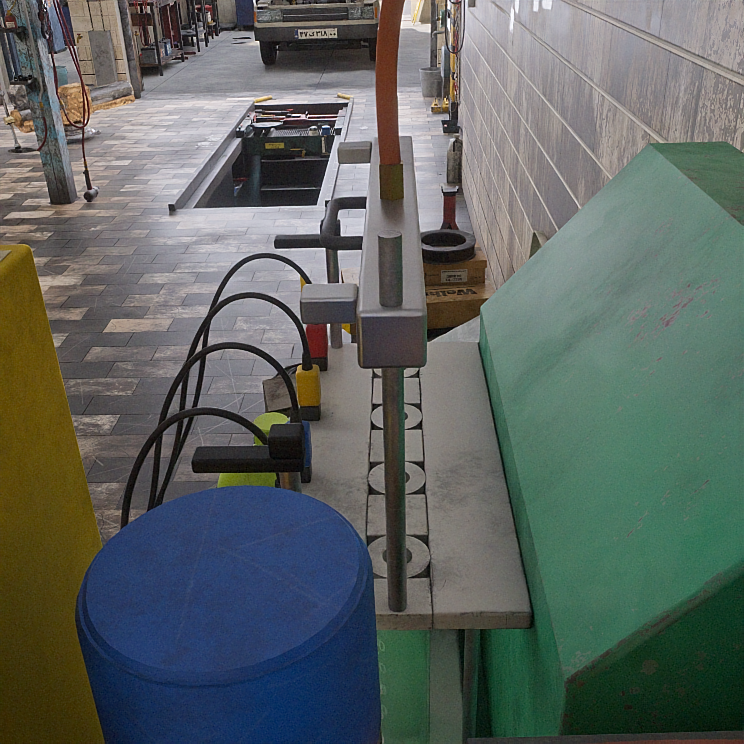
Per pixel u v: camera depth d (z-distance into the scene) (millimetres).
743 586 315
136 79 8939
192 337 3716
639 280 501
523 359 560
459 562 461
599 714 350
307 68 10528
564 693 349
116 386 3340
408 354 352
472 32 4695
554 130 2297
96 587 174
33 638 212
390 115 459
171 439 2979
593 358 488
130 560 181
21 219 5344
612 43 1668
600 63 1769
